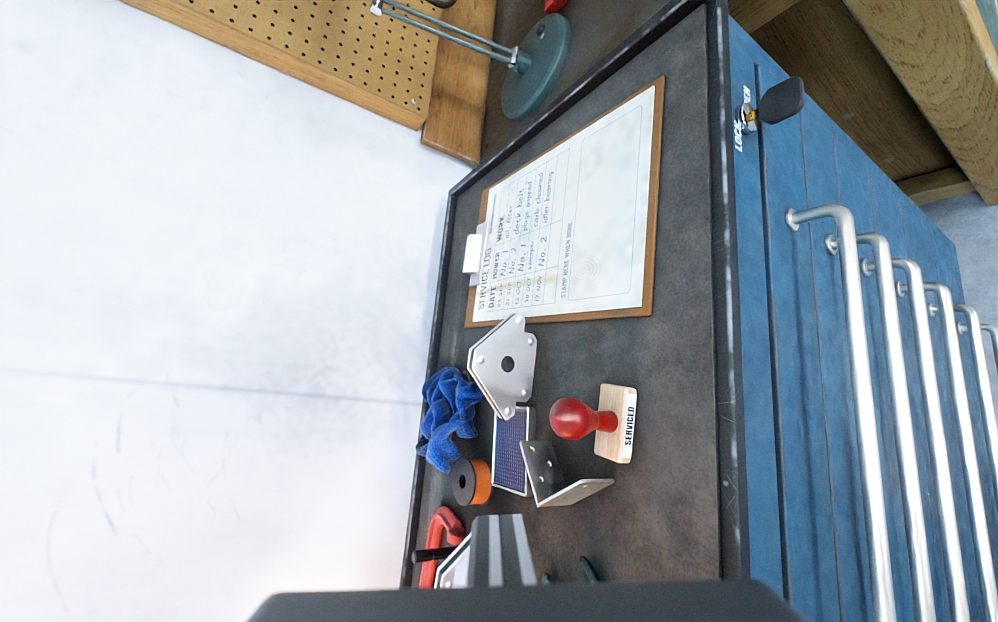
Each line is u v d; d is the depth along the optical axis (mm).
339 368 640
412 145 762
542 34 640
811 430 319
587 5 579
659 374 303
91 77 526
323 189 664
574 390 377
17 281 467
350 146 698
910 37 464
